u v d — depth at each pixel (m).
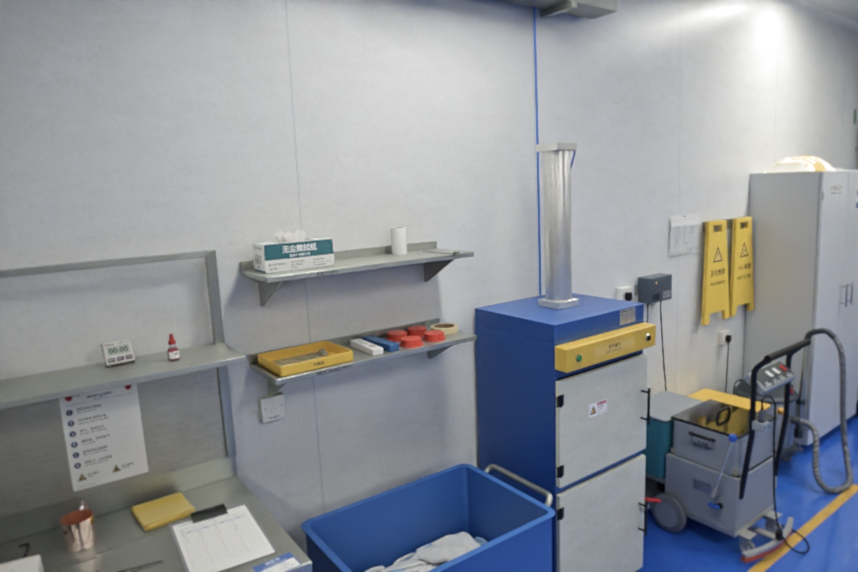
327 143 2.128
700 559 2.772
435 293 2.469
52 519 1.695
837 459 3.662
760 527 2.997
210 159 1.901
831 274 3.687
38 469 1.659
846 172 3.682
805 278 3.639
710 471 2.819
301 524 2.215
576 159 2.877
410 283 2.393
